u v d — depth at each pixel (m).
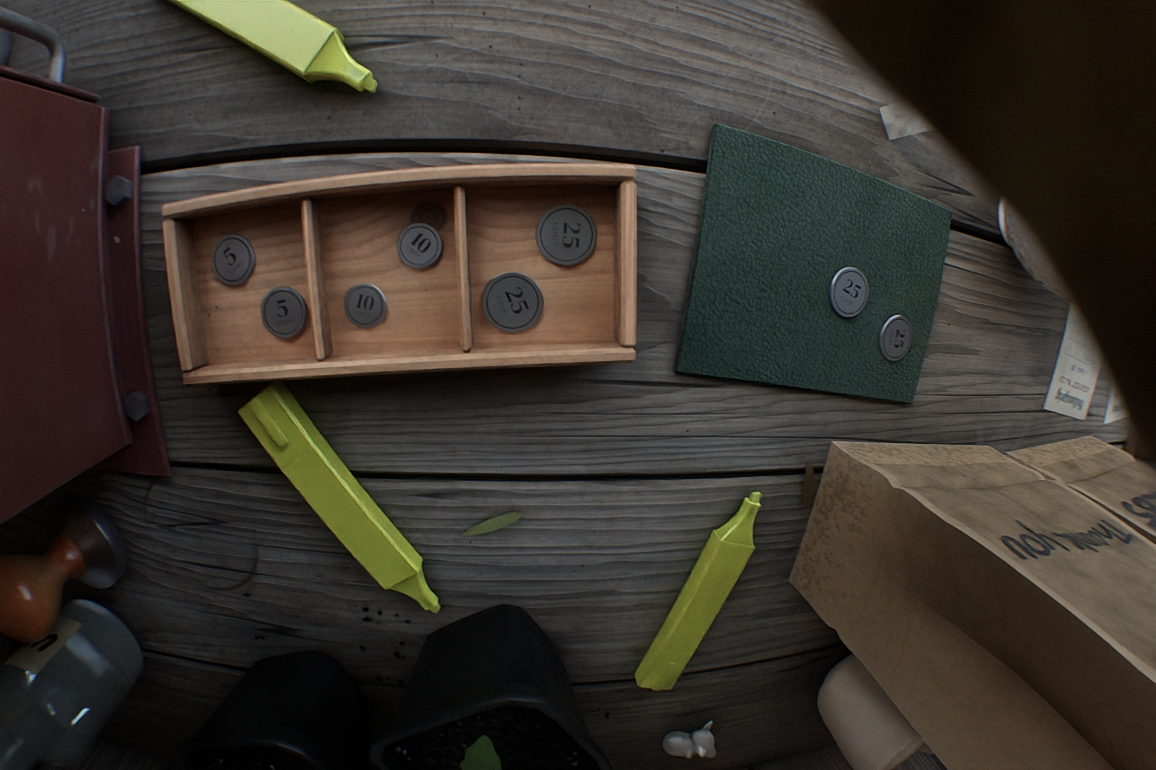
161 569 0.204
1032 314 0.232
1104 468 0.226
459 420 0.203
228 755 0.161
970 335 0.228
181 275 0.152
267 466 0.197
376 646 0.233
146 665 0.221
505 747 0.172
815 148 0.189
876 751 0.204
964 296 0.220
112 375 0.164
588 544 0.229
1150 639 0.076
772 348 0.208
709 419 0.218
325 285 0.172
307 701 0.189
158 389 0.179
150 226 0.159
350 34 0.152
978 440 0.251
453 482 0.213
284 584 0.215
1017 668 0.118
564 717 0.163
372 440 0.200
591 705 0.264
